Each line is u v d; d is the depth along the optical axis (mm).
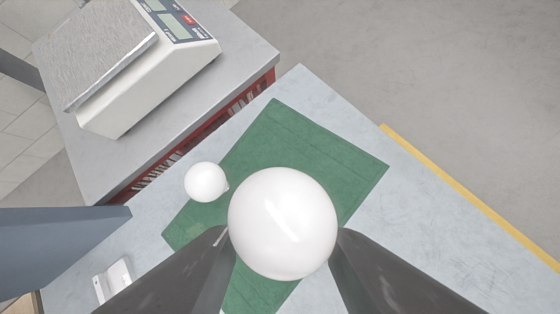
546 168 896
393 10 1291
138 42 300
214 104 367
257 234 69
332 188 275
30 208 217
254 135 327
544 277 204
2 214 193
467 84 1067
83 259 350
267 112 332
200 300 58
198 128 408
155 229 330
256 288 266
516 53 1047
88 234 297
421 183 252
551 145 912
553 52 1006
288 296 255
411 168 259
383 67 1208
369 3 1350
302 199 71
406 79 1155
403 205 251
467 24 1149
